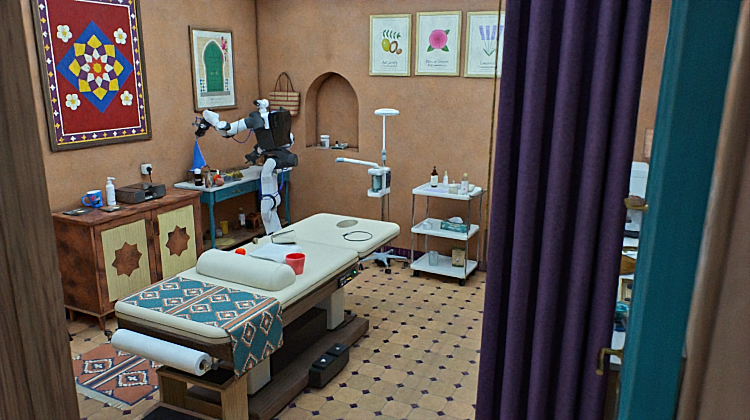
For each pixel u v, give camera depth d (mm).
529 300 1705
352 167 5393
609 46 1408
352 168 5395
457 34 4648
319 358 3225
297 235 3627
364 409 2994
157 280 4216
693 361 489
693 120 522
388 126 5127
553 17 1560
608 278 1551
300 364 3246
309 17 5234
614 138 1476
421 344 3701
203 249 4822
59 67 3723
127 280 3966
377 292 4546
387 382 3252
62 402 1056
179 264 4408
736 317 387
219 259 2902
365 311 4191
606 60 1417
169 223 4261
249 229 5338
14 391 968
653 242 562
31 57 3560
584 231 1541
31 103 935
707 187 530
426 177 5074
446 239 5124
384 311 4196
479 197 4893
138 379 3246
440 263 4963
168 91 4605
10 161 903
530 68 1504
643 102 4160
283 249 3202
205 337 2331
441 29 4698
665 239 556
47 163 3740
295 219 5840
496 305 1744
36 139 949
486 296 1730
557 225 1569
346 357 3391
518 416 1796
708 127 518
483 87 4661
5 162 896
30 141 941
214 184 4730
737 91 432
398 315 4130
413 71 4901
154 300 2604
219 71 5103
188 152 4892
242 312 2484
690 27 507
